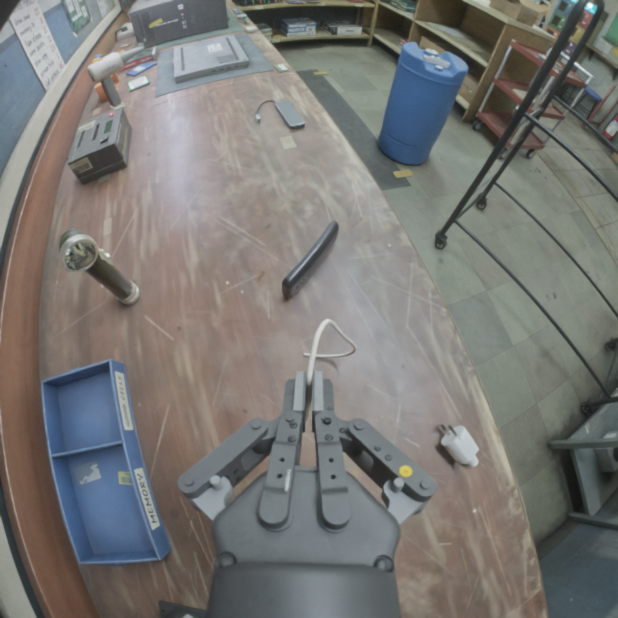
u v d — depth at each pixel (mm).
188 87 654
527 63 1366
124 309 404
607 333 1247
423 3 1579
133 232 458
